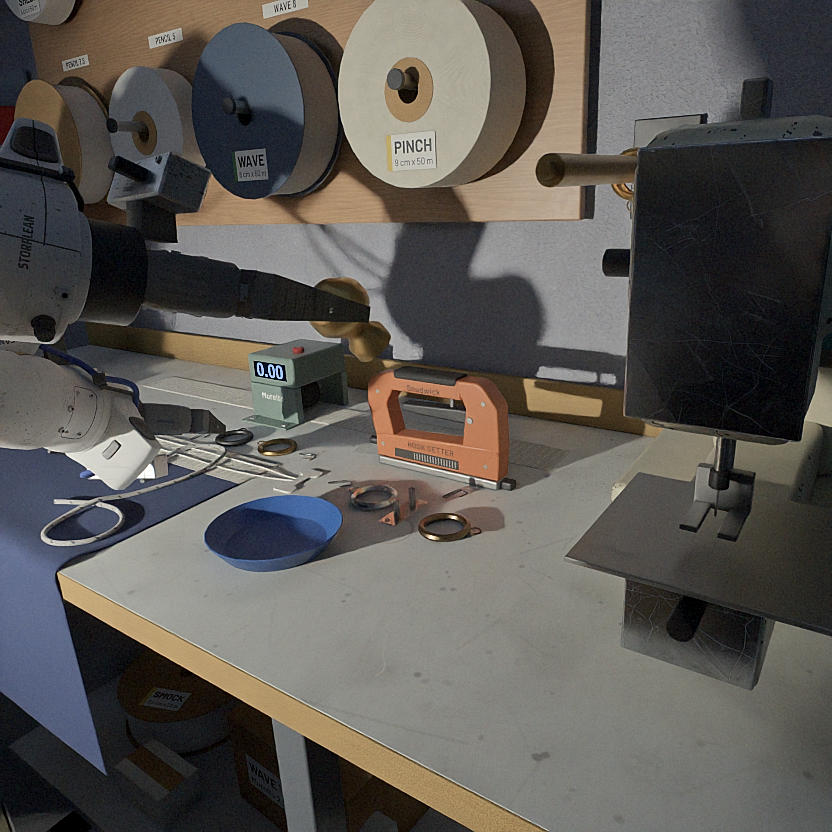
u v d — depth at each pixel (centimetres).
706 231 31.9
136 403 71.1
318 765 58.3
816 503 60.1
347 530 70.8
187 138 117.0
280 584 61.5
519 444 91.6
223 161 107.3
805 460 55.1
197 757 115.6
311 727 47.1
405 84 83.1
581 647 51.3
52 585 65.9
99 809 106.3
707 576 39.0
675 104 80.7
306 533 69.7
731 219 31.1
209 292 36.9
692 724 43.5
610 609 55.7
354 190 107.9
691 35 77.6
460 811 40.4
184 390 124.9
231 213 125.6
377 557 65.3
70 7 131.1
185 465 89.8
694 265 32.7
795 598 36.5
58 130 133.0
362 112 89.7
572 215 88.8
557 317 97.5
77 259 33.6
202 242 137.2
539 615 55.4
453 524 71.0
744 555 40.9
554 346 99.1
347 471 85.6
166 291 37.1
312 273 122.3
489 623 54.7
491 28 79.9
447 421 102.1
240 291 38.2
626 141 85.1
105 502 79.8
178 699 117.6
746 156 30.1
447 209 99.3
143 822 103.8
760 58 74.5
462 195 97.2
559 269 95.2
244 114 103.9
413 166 87.5
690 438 76.4
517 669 49.3
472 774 40.6
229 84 101.9
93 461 67.2
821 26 70.5
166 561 66.3
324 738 46.6
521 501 75.4
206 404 116.1
